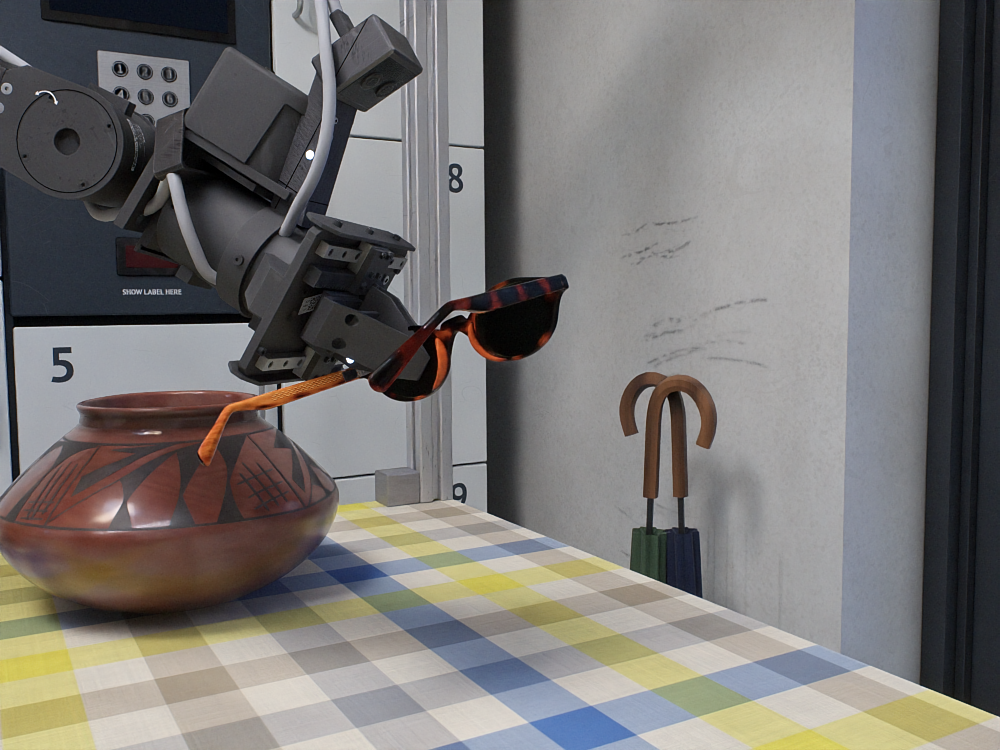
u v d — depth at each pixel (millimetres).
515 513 1989
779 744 464
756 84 1338
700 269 1457
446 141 1015
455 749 462
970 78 1255
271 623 646
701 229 1451
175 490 611
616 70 1617
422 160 1002
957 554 1309
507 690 532
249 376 462
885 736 472
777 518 1342
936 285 1292
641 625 636
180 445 638
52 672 563
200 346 1505
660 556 1318
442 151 1013
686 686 535
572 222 1754
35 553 601
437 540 869
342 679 549
